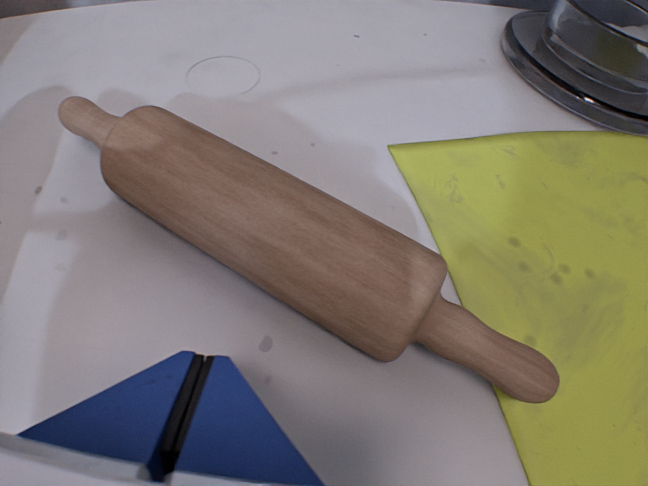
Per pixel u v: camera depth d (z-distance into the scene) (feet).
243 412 0.263
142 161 0.520
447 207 0.676
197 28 0.939
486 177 0.725
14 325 0.506
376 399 0.500
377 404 0.496
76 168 0.666
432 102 0.842
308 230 0.464
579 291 0.604
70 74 0.813
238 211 0.482
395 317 0.431
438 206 0.676
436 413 0.494
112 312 0.532
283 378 0.505
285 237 0.466
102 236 0.596
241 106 0.783
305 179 0.690
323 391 0.500
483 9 1.141
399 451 0.466
